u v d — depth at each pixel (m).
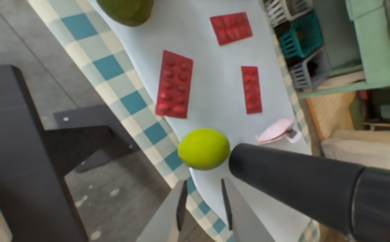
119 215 0.926
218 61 0.232
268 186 0.170
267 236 0.056
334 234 2.440
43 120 0.760
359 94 2.955
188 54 0.207
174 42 0.197
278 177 0.158
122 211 0.934
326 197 0.118
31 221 0.137
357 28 0.925
